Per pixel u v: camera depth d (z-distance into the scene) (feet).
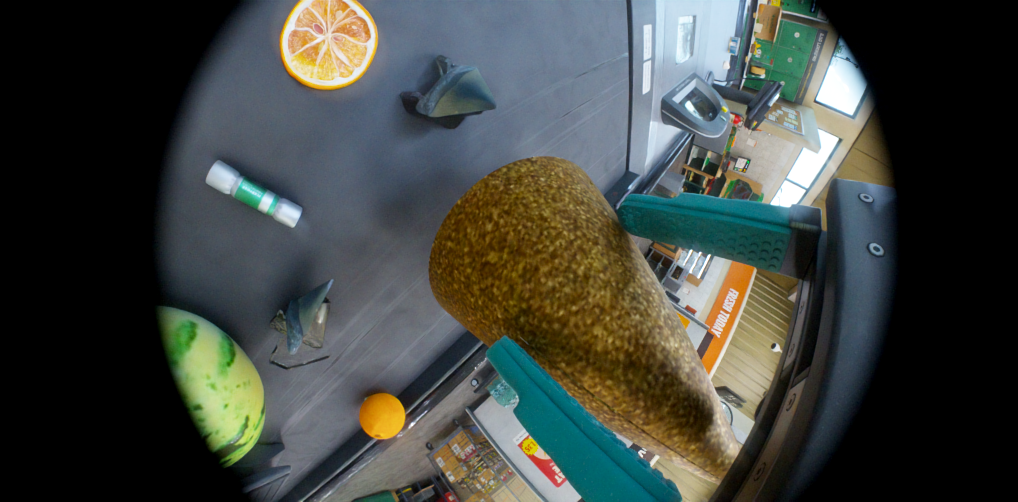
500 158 0.632
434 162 0.504
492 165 0.626
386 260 0.534
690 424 0.200
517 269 0.309
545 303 0.288
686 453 0.192
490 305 0.326
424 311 0.712
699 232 0.254
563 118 0.718
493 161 0.621
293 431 0.484
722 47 1.908
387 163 0.429
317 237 0.385
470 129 0.523
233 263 0.265
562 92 0.654
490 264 0.325
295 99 0.251
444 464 7.543
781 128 6.679
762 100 1.502
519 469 6.998
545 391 0.190
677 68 1.156
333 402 0.580
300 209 0.320
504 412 8.564
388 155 0.422
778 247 0.175
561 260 0.299
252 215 0.271
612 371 0.246
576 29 0.550
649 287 0.295
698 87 1.405
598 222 0.339
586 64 0.654
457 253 0.353
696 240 0.268
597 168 1.029
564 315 0.278
